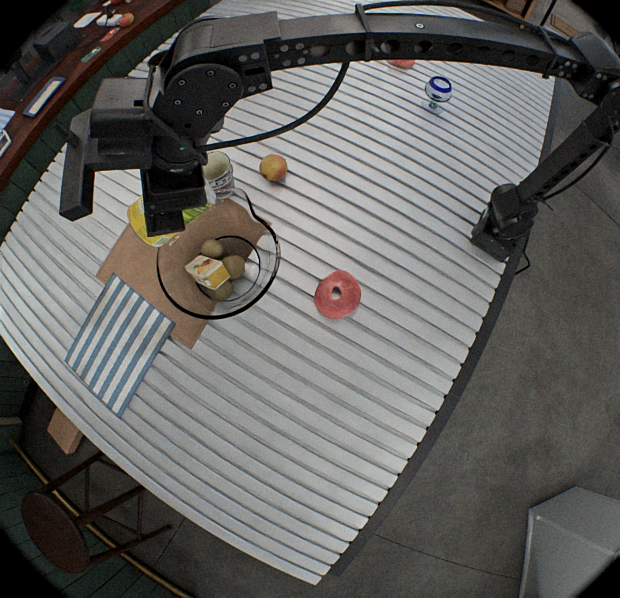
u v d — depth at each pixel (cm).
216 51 18.6
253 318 70.7
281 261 74.4
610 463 140.4
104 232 74.7
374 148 79.0
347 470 65.6
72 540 66.9
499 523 136.9
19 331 69.4
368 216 75.3
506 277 73.2
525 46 20.0
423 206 76.0
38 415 145.4
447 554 134.2
